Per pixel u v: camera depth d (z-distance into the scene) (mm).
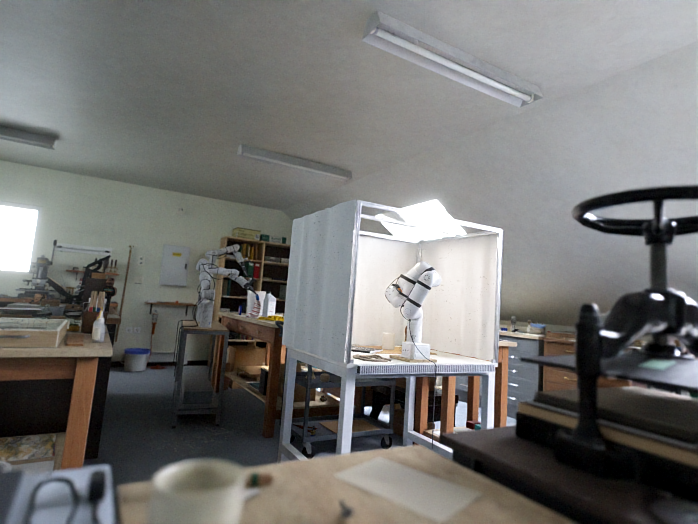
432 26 2294
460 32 2327
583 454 897
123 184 6180
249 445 3210
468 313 2795
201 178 5656
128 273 6148
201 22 2406
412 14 2212
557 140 3215
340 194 5731
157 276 6333
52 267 5717
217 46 2623
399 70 2735
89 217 5952
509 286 5201
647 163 2973
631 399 1108
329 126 3677
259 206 7140
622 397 1127
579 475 874
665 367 950
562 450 936
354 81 2907
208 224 6736
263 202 6816
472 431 1127
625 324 986
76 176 5905
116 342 6030
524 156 3503
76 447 1577
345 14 2248
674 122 2668
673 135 2732
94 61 2918
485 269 2709
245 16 2325
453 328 2905
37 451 2332
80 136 4407
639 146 2908
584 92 2821
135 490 717
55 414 2710
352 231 2097
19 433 2621
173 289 6431
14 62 3026
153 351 6254
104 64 2945
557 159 3349
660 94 2586
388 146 4040
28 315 2669
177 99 3384
